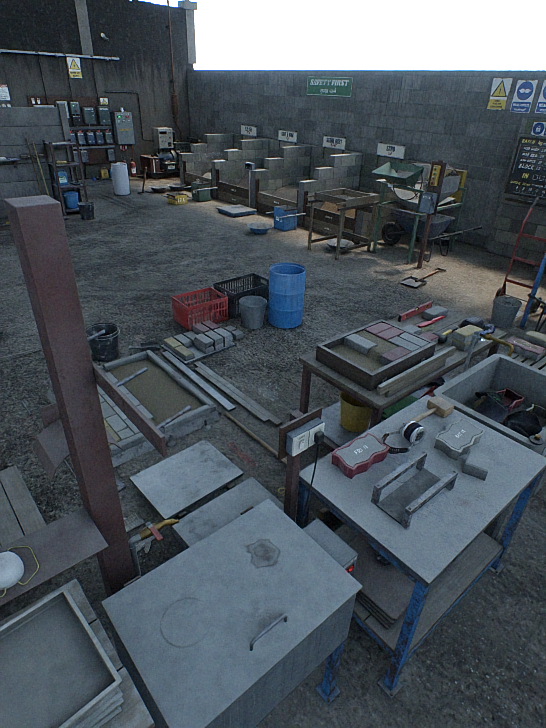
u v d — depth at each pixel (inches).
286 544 68.49
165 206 386.98
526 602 94.32
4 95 408.91
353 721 75.45
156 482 115.65
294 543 68.69
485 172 297.74
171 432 133.97
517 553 104.39
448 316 144.27
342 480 78.62
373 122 348.17
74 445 55.20
